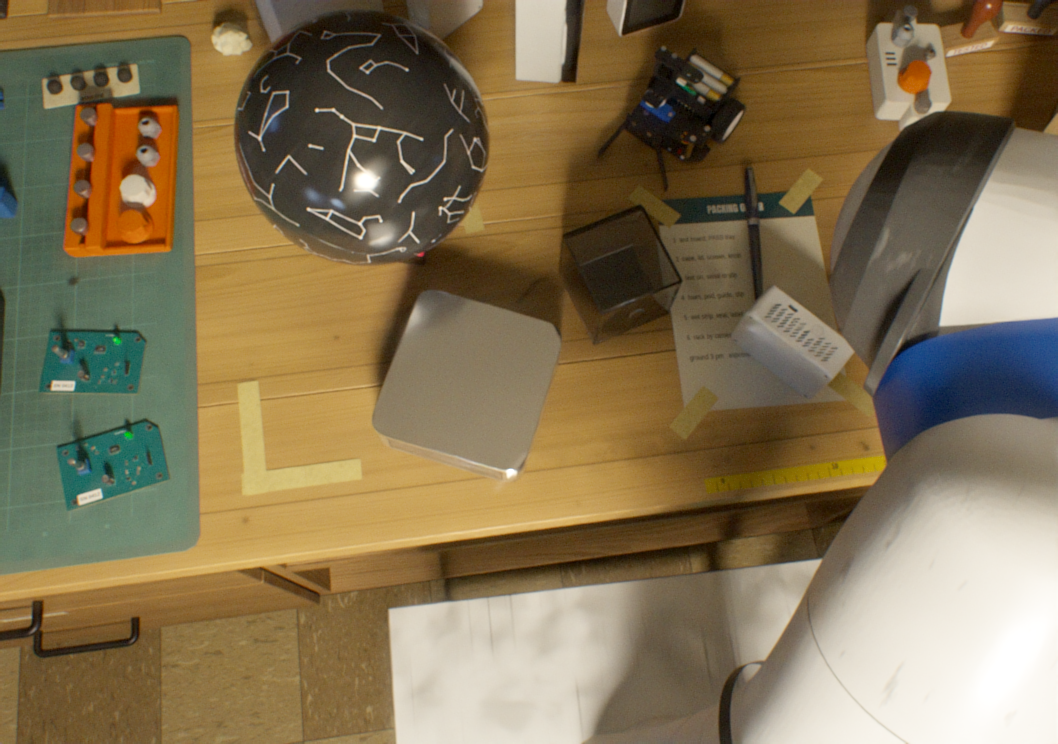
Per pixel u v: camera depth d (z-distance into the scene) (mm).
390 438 777
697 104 882
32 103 917
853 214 374
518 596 845
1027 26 974
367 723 1579
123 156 897
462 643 830
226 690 1587
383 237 714
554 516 806
